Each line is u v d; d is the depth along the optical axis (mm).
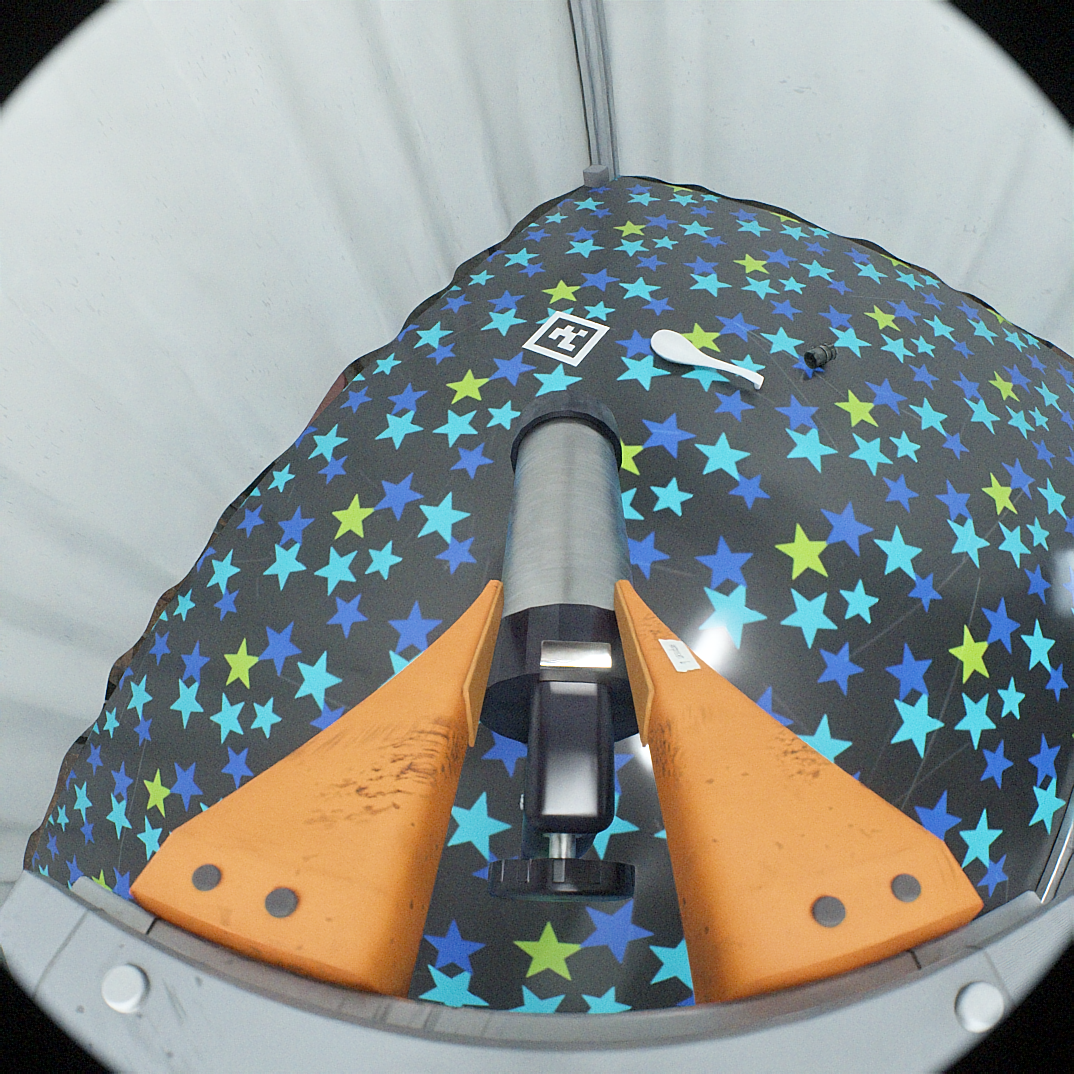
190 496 497
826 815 51
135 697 456
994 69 211
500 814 350
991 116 270
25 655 351
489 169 594
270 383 509
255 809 55
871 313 515
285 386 533
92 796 402
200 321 392
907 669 331
